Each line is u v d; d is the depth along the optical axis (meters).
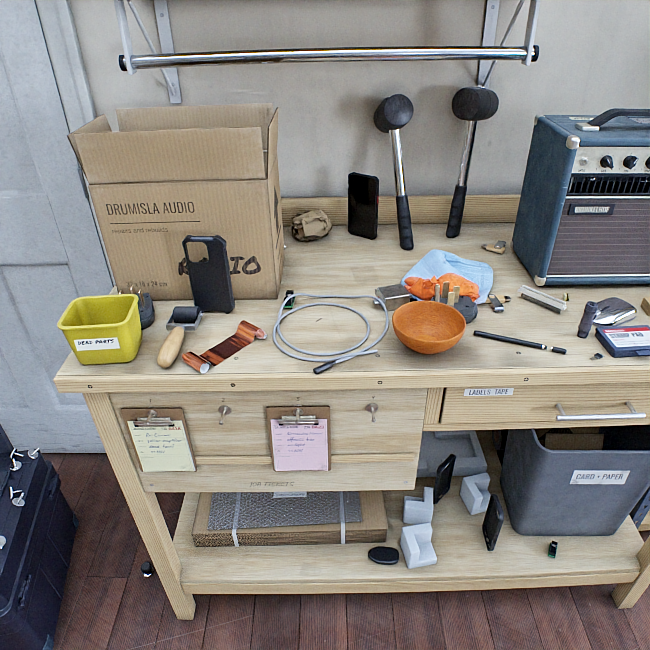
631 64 1.085
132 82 1.111
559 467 1.123
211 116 0.966
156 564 1.176
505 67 1.094
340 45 1.071
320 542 1.304
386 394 0.867
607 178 0.953
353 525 1.284
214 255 0.881
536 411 0.887
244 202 0.875
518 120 1.160
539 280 0.981
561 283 0.985
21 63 1.083
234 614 1.353
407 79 1.111
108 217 0.893
